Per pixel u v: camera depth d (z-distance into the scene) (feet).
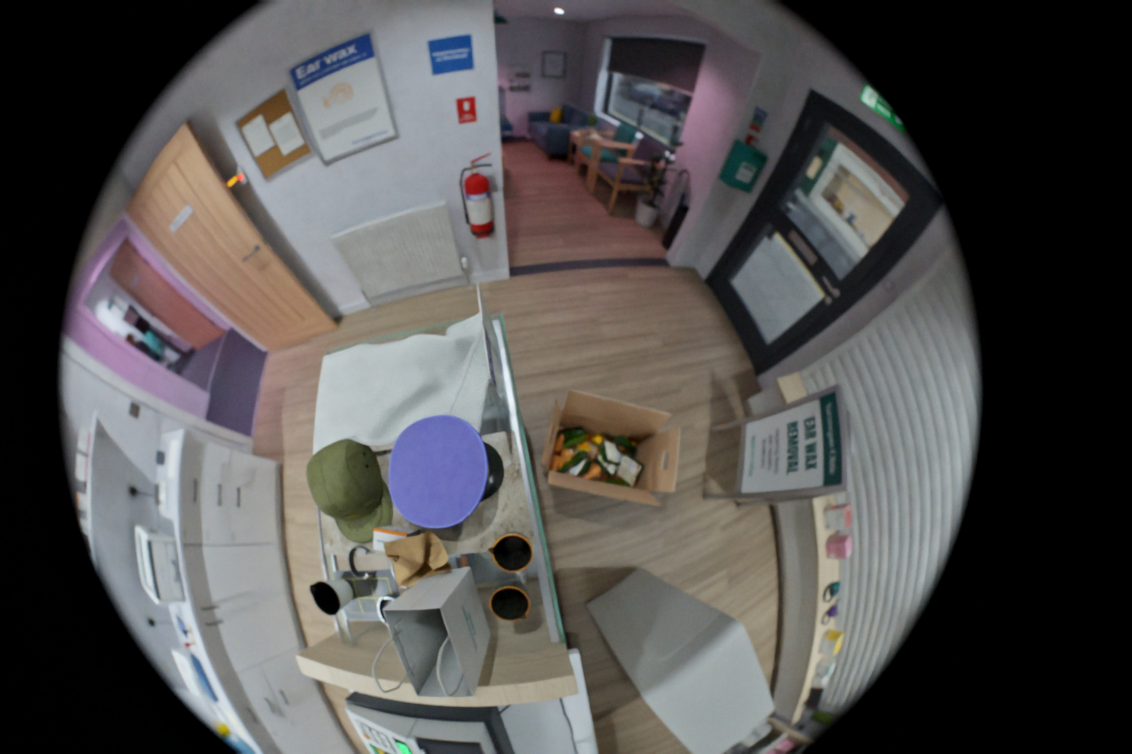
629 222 7.903
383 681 0.855
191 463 2.075
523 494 1.739
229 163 1.646
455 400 2.005
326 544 1.532
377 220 4.098
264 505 3.657
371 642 1.325
